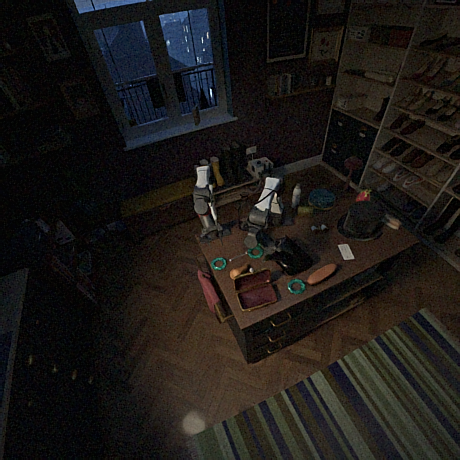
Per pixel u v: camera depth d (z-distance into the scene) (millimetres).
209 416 1588
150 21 1712
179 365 1831
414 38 1684
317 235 1370
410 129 2114
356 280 1609
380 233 1325
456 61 1706
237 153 2610
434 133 2044
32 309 1365
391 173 2512
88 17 1558
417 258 2249
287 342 1744
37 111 1731
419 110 1951
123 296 2289
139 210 2392
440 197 2047
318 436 1446
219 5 1773
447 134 1989
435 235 2301
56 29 1438
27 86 1530
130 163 2374
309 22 2008
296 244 1261
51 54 1520
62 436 1171
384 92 2389
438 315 1864
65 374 1411
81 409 1411
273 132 2787
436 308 1905
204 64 2115
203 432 1524
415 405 1484
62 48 1523
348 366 1701
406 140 2110
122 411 1644
